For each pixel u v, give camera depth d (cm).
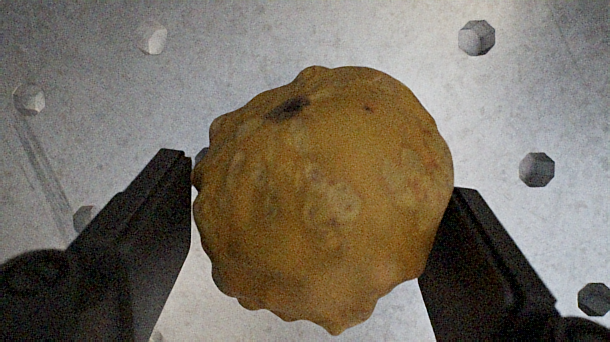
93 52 14.7
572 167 13.9
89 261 6.7
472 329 7.8
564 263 14.1
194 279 14.9
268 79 14.4
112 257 6.6
